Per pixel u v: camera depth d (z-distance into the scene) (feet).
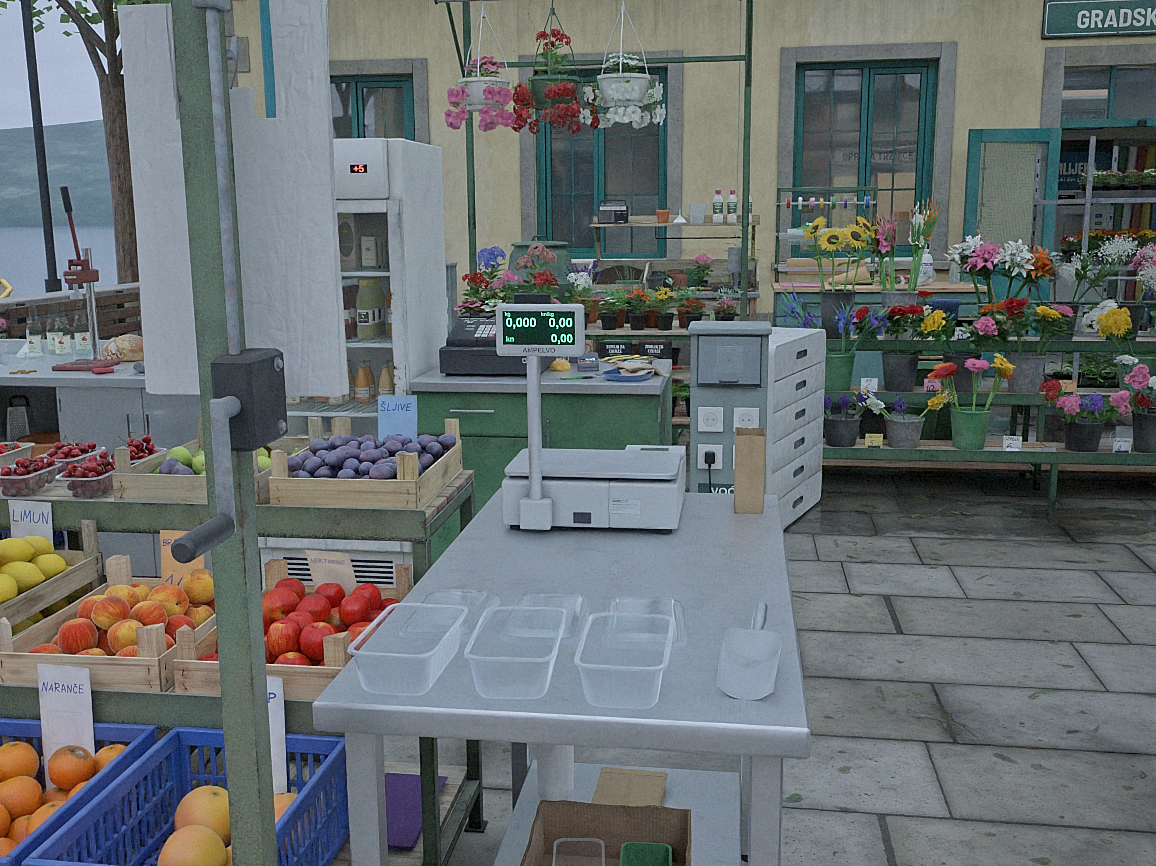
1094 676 11.704
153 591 6.871
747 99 21.594
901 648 12.485
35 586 6.834
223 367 3.878
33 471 7.812
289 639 6.219
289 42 4.050
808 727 4.449
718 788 8.180
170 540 7.398
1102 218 38.175
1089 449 18.350
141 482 7.391
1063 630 12.981
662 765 9.896
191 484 7.343
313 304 4.217
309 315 4.227
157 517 7.393
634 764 9.918
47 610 7.261
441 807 8.288
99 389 13.483
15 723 6.199
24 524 7.522
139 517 7.411
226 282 3.904
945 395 18.705
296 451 8.267
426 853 7.581
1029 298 28.096
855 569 15.241
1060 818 8.994
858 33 31.770
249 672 4.282
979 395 19.230
